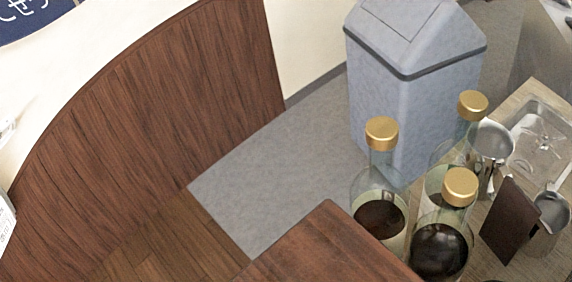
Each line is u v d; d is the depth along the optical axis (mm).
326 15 1713
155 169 1601
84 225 1449
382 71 1288
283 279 474
